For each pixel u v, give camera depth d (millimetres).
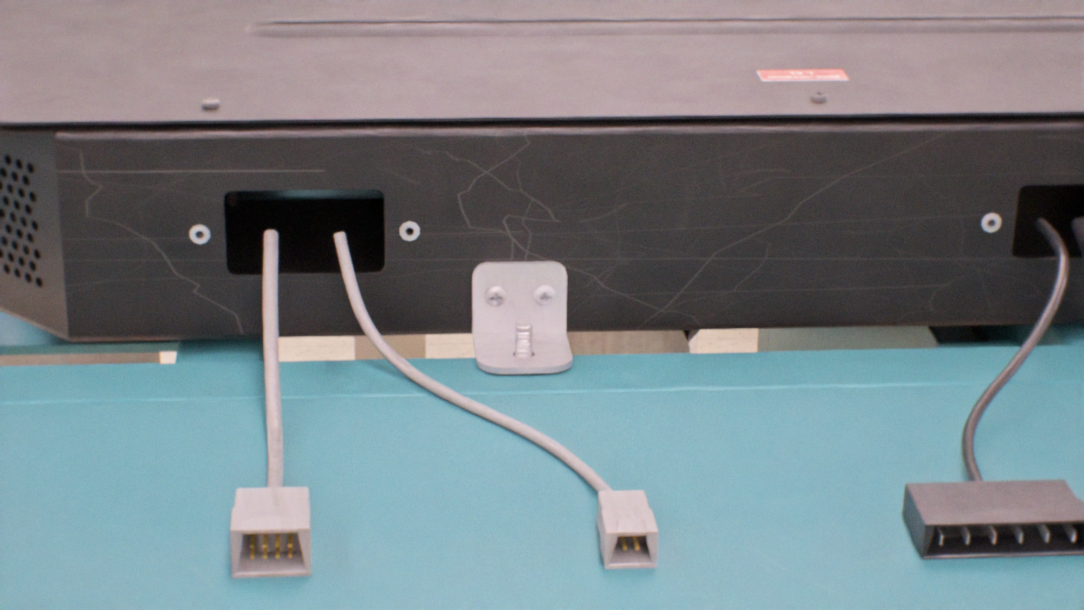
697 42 1058
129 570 786
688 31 1072
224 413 905
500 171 956
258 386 930
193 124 944
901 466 872
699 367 956
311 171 949
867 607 771
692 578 787
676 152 960
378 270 1053
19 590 771
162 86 979
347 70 1006
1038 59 1042
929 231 985
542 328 982
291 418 902
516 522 824
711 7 1118
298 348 2954
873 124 964
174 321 971
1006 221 986
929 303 999
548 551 804
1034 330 924
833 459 876
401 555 799
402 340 1505
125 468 858
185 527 816
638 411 914
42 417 899
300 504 794
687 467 868
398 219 961
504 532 816
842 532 821
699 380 943
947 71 1021
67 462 862
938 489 823
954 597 778
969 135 968
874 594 779
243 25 1072
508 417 895
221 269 963
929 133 966
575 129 952
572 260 976
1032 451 886
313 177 950
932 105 972
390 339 1504
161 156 941
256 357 981
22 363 1164
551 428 898
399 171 952
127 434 886
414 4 1113
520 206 964
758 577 789
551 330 983
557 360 951
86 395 919
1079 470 871
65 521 818
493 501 839
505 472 861
